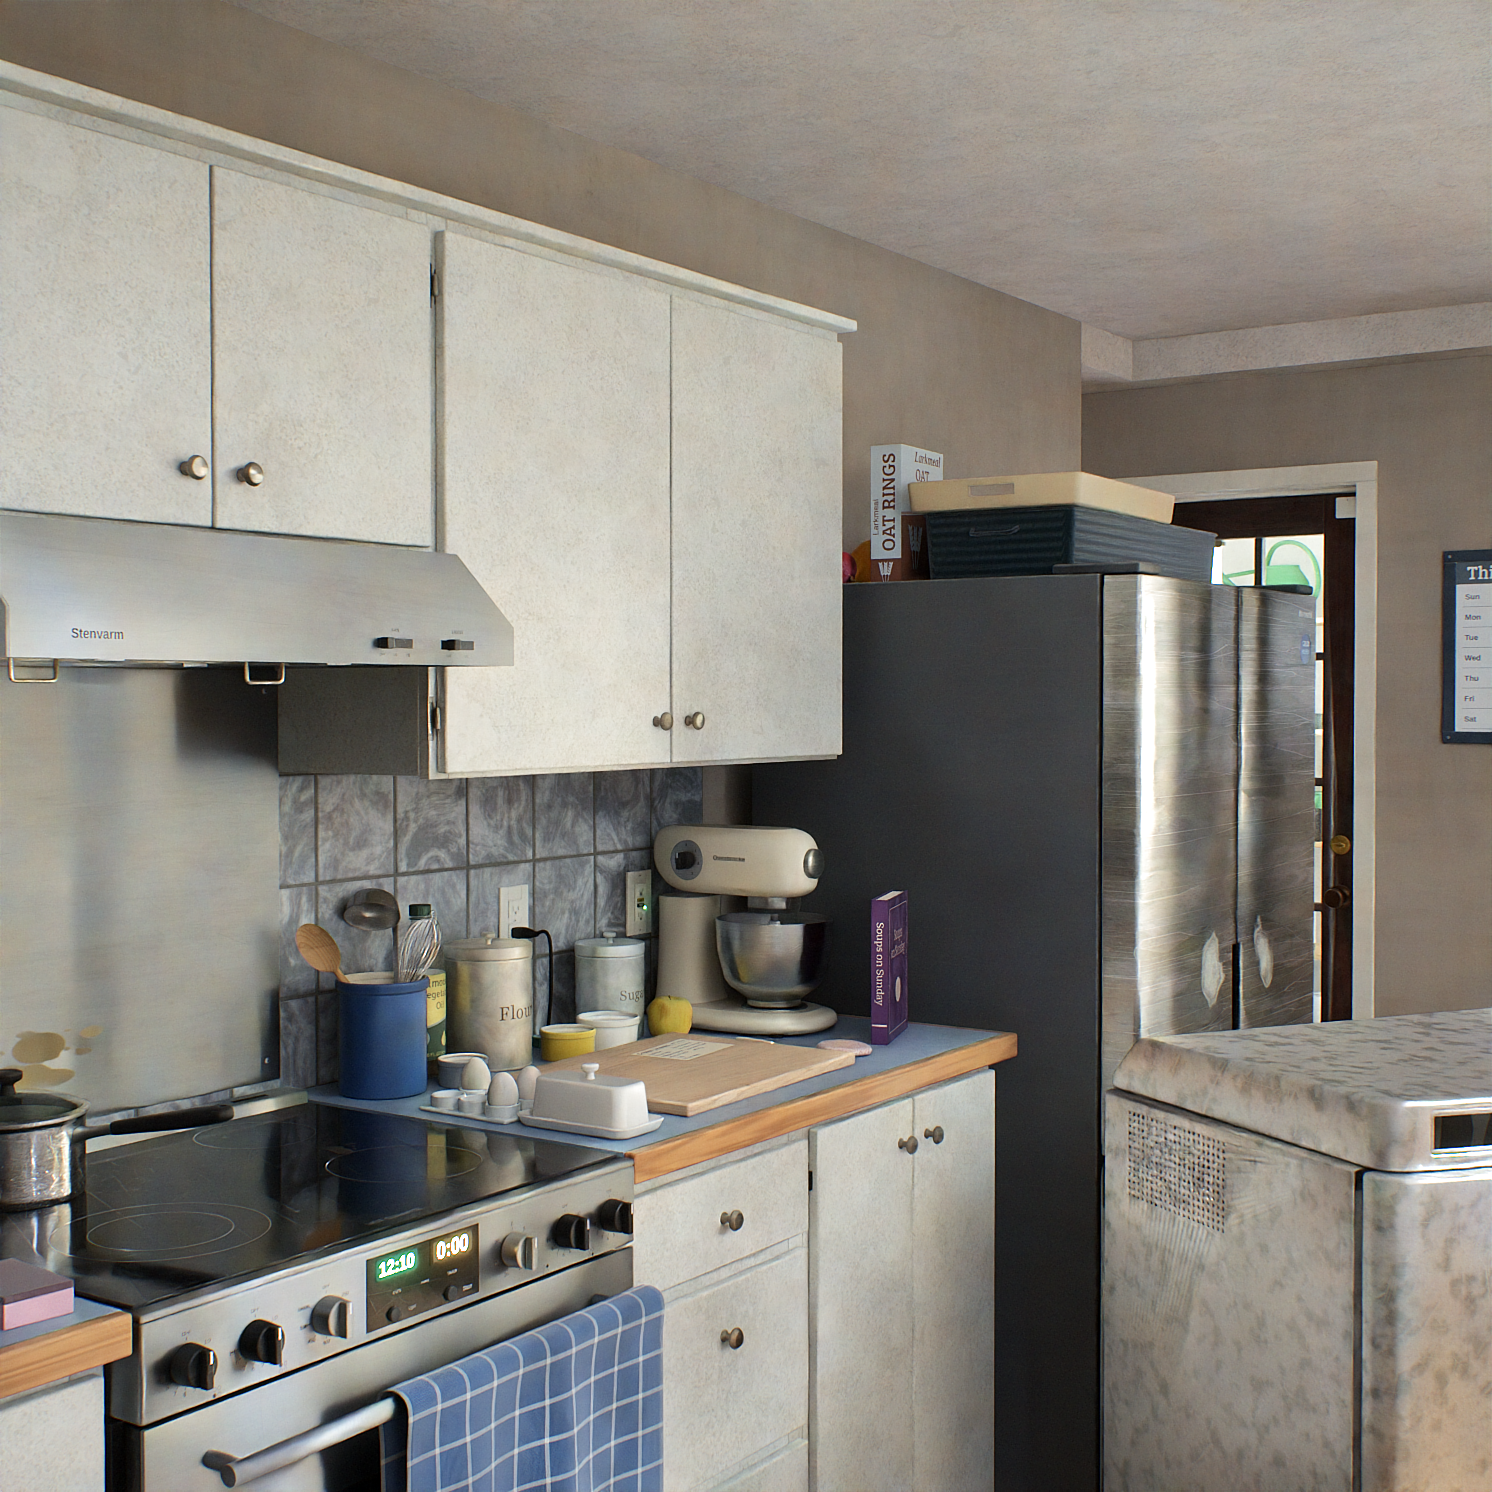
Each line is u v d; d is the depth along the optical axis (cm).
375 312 251.5
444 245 262.1
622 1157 244.8
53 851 248.8
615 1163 241.7
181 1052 266.0
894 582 350.8
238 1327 191.7
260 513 236.1
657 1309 236.1
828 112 323.5
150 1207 219.5
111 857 256.2
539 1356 218.3
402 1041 278.4
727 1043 312.3
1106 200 381.0
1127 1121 297.1
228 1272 194.7
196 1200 222.5
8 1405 174.7
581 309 285.9
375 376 251.6
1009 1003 339.3
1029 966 337.0
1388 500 506.0
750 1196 270.8
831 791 359.2
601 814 341.7
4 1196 216.9
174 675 264.2
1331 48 291.7
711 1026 332.0
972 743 342.4
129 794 258.4
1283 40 288.1
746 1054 302.7
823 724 342.3
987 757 340.8
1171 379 528.7
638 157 349.6
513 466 273.9
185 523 226.8
